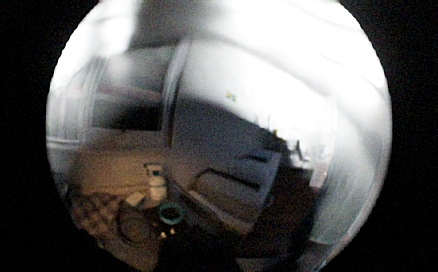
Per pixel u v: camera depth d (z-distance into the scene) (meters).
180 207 0.345
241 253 0.443
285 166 3.268
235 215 0.484
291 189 1.681
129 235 0.102
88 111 0.203
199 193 0.695
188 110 0.702
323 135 2.534
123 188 0.338
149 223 0.209
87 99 0.178
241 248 0.515
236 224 0.399
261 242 0.560
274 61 1.386
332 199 0.214
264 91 2.383
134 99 0.429
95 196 0.134
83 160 0.147
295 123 3.230
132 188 0.388
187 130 0.716
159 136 0.587
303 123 3.015
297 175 2.382
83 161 0.146
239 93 1.276
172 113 0.644
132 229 0.137
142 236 0.133
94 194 0.138
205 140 0.877
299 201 1.191
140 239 0.114
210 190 0.657
